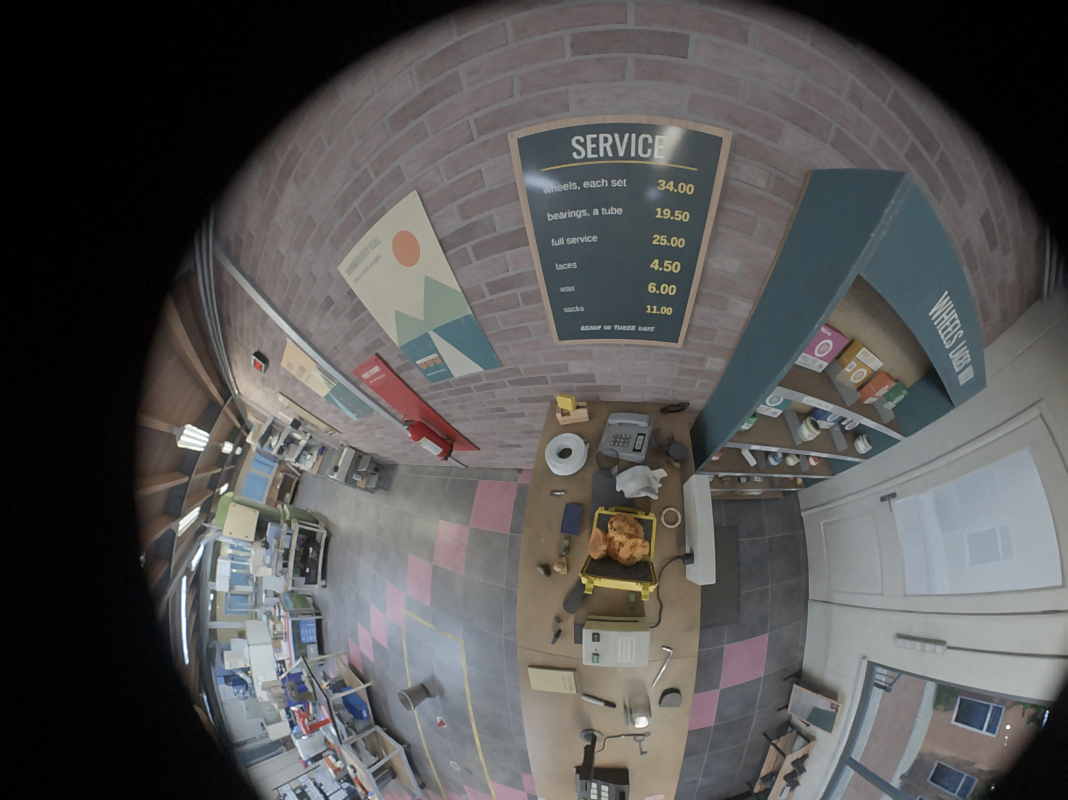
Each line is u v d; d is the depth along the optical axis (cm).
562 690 41.9
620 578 44.6
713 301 42.6
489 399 85.6
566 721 36.2
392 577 119.0
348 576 99.5
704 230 23.2
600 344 61.2
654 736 33.6
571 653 49.7
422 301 30.9
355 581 100.8
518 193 13.9
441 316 38.9
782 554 147.4
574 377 76.2
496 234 22.2
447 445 111.8
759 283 33.4
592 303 44.9
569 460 72.0
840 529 109.7
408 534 142.5
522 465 171.0
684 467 77.7
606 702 40.9
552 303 43.8
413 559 132.6
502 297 40.1
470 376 68.9
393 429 99.3
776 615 124.0
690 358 64.9
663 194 16.5
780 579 137.9
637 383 79.6
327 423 65.4
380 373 48.5
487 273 31.6
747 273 31.7
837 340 33.2
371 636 76.5
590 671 47.1
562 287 39.4
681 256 30.6
